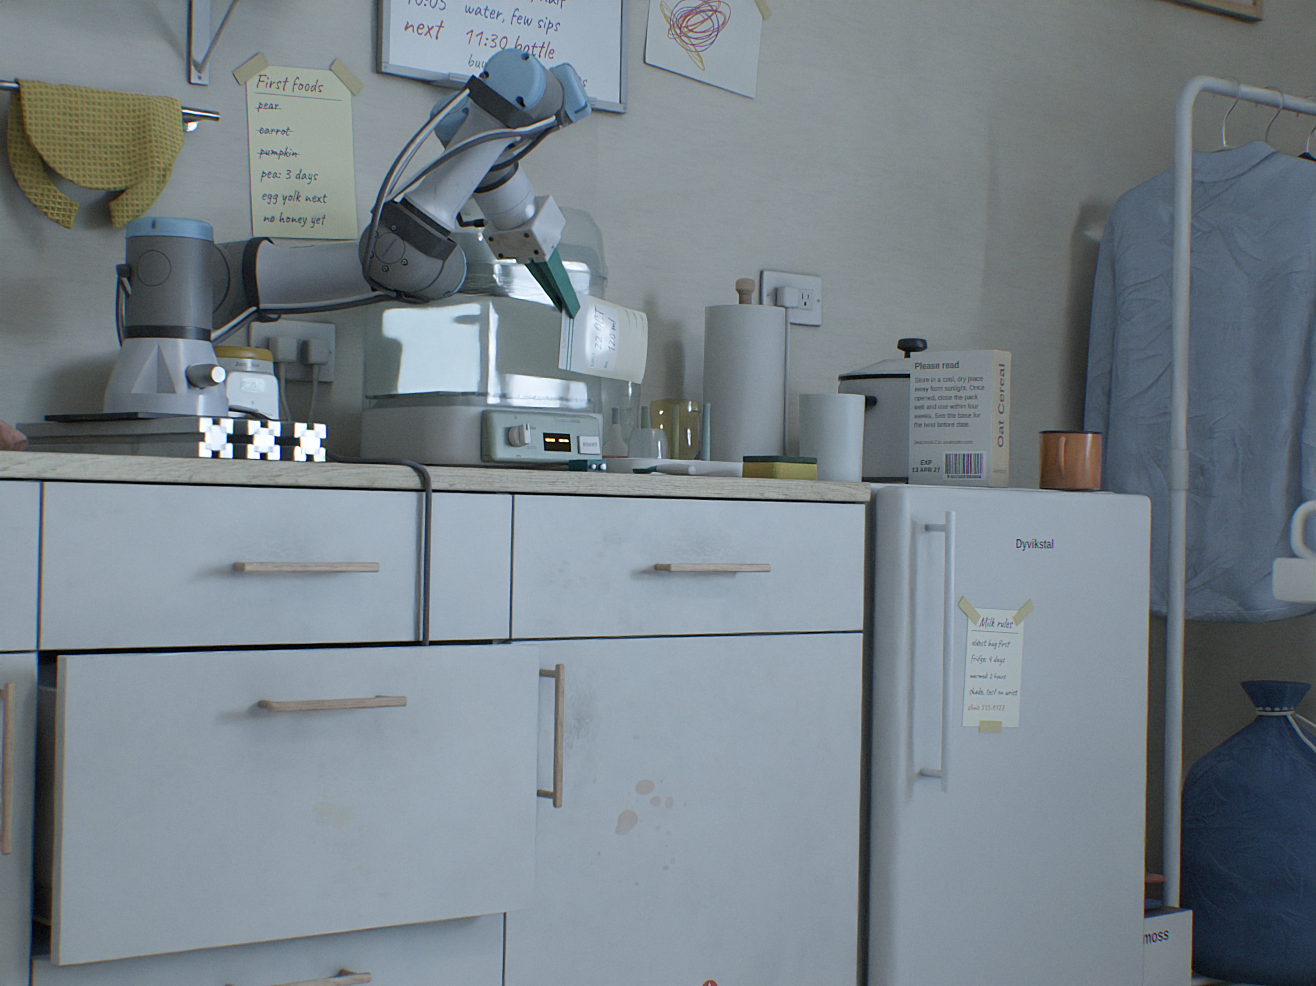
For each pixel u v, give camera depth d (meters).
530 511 2.383
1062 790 2.881
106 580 2.070
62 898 1.985
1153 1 3.813
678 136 3.131
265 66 2.707
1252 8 3.961
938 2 3.470
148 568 2.097
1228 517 3.402
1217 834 3.434
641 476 2.476
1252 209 3.383
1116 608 2.950
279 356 2.688
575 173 3.015
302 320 2.744
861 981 2.738
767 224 3.241
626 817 2.469
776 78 3.251
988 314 3.547
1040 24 3.625
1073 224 3.680
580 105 2.363
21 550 2.016
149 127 2.519
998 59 3.560
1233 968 3.412
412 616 2.287
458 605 2.324
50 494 2.034
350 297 2.354
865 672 2.740
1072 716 2.894
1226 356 3.412
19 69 2.508
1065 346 3.668
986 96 3.542
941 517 2.734
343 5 2.780
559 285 2.518
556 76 2.360
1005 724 2.809
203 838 2.074
